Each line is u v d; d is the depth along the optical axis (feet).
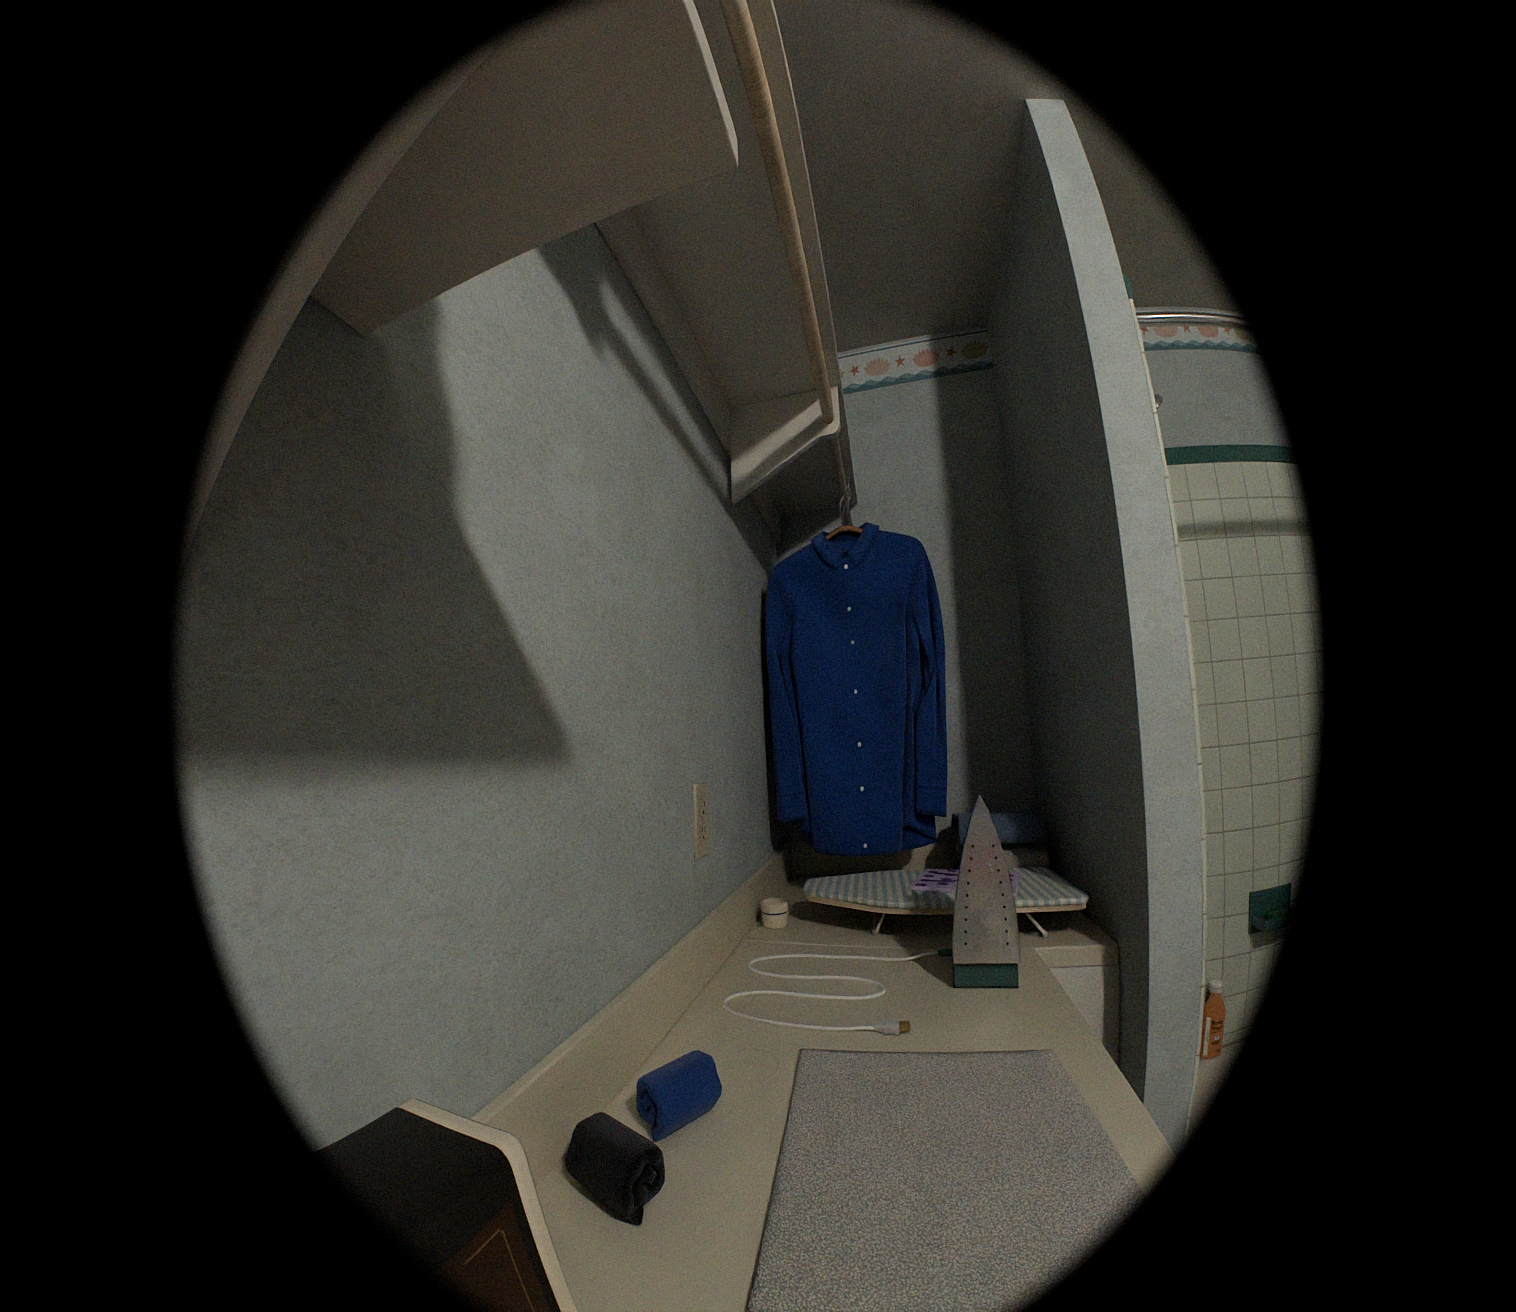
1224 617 4.621
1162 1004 2.555
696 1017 2.593
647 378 2.752
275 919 0.873
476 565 1.498
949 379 5.658
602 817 2.107
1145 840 2.682
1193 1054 2.461
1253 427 4.632
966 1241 1.177
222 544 0.806
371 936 1.088
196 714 0.749
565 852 1.851
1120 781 3.013
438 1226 0.559
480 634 1.504
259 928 0.836
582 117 0.738
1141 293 4.897
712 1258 1.217
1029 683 5.064
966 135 3.582
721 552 3.912
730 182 2.349
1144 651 2.759
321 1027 0.935
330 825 1.016
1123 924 2.967
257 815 0.861
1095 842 3.446
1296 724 4.289
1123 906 2.972
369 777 1.121
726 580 4.001
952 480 5.559
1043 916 3.719
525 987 1.587
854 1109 1.796
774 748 4.716
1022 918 3.731
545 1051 1.649
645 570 2.620
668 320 2.913
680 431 3.201
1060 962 3.105
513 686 1.635
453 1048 1.282
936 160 3.813
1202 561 4.725
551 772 1.801
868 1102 1.829
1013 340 4.625
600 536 2.208
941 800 4.237
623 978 2.184
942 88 3.244
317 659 1.010
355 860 1.068
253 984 0.800
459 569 1.432
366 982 1.060
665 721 2.759
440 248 0.931
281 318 0.606
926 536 5.589
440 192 0.817
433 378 1.341
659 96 0.720
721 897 3.492
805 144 3.729
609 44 0.633
